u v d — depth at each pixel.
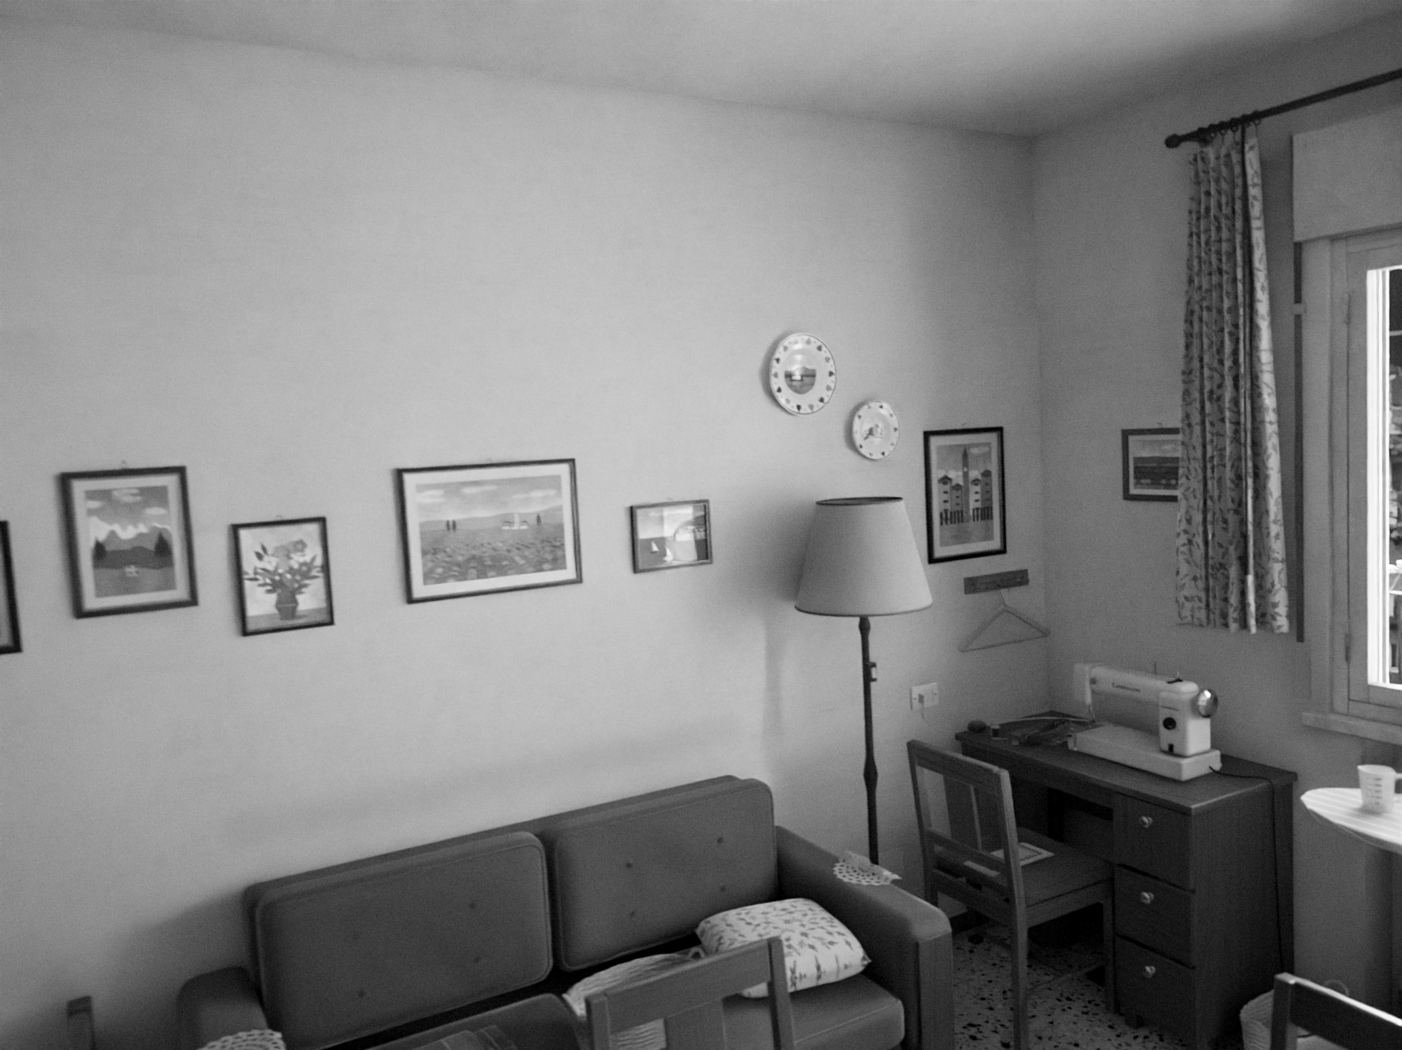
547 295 3.048
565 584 3.100
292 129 2.701
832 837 3.627
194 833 2.668
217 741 2.683
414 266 2.863
